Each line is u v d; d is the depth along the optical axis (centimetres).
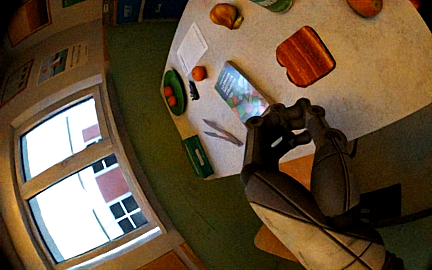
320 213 5.2
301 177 65.5
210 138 62.4
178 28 48.9
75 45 62.1
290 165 68.8
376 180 58.6
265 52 28.7
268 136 13.7
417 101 6.8
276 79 29.9
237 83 36.4
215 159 66.1
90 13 64.1
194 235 74.7
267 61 29.5
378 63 11.5
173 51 59.0
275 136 13.8
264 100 32.3
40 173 36.9
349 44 14.4
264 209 7.2
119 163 72.9
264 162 9.6
